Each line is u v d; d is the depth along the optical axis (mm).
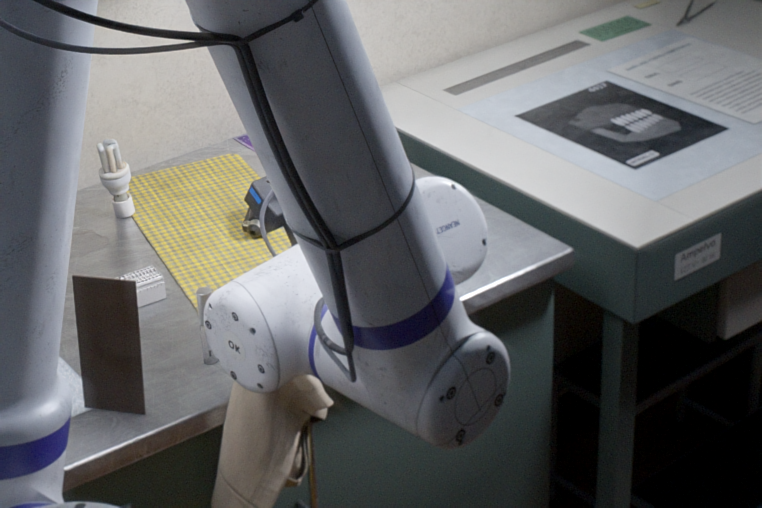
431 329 1071
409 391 1099
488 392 1120
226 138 2281
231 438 1602
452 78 2381
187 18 2182
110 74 2145
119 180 2025
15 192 973
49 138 977
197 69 2217
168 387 1654
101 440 1573
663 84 2256
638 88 2257
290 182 970
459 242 1256
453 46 2459
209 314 1243
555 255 1820
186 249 1947
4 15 943
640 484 2469
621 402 1944
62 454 1059
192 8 933
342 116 957
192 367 1686
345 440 1756
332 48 934
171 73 2196
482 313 1810
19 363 1009
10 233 979
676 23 2488
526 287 1804
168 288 1862
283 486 1625
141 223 2032
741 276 1971
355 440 1765
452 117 2241
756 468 2461
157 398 1636
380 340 1072
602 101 2225
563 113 2202
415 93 2342
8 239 980
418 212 1034
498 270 1803
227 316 1219
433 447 1839
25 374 1015
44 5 922
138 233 2010
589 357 2577
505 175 2039
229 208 2043
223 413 1616
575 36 2487
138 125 2194
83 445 1568
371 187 991
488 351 1109
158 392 1647
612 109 2194
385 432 1787
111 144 2018
